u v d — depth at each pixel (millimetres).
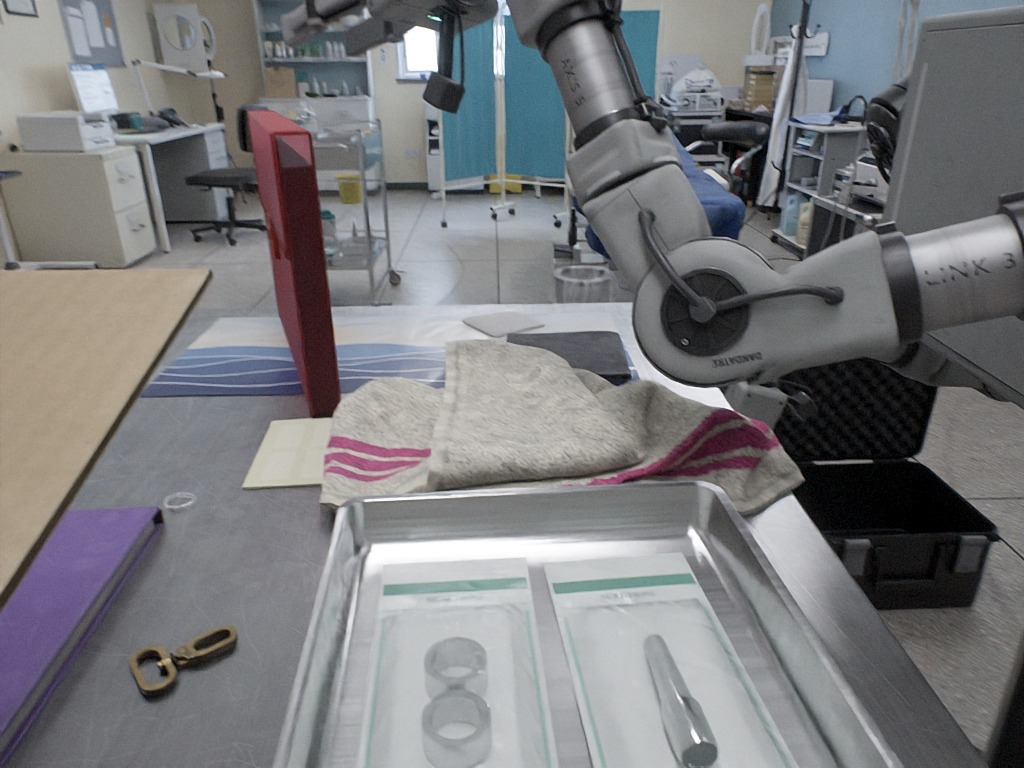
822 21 6115
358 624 429
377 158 3949
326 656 382
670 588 451
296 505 548
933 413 2767
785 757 342
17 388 208
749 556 436
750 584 433
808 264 453
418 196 7415
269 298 4215
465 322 921
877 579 1726
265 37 7197
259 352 838
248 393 734
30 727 369
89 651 415
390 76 7391
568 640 409
